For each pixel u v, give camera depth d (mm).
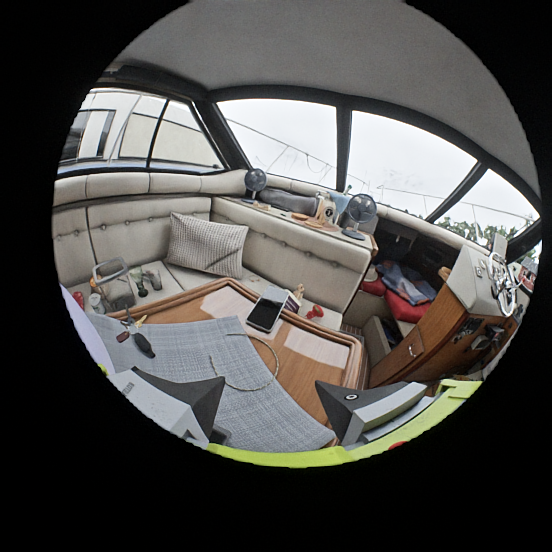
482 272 314
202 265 729
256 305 379
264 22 146
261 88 560
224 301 374
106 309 168
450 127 337
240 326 307
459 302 365
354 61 290
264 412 105
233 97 588
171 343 173
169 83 337
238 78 496
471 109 150
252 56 333
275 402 133
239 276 825
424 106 343
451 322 349
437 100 259
